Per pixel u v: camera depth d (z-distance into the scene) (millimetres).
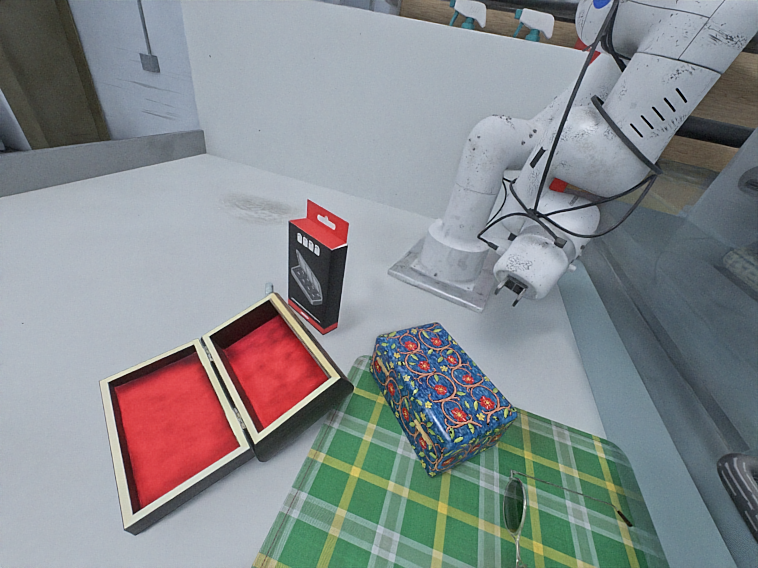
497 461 344
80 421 307
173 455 285
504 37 660
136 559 236
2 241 500
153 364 340
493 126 477
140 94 2454
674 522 327
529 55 663
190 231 621
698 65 292
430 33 693
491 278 653
